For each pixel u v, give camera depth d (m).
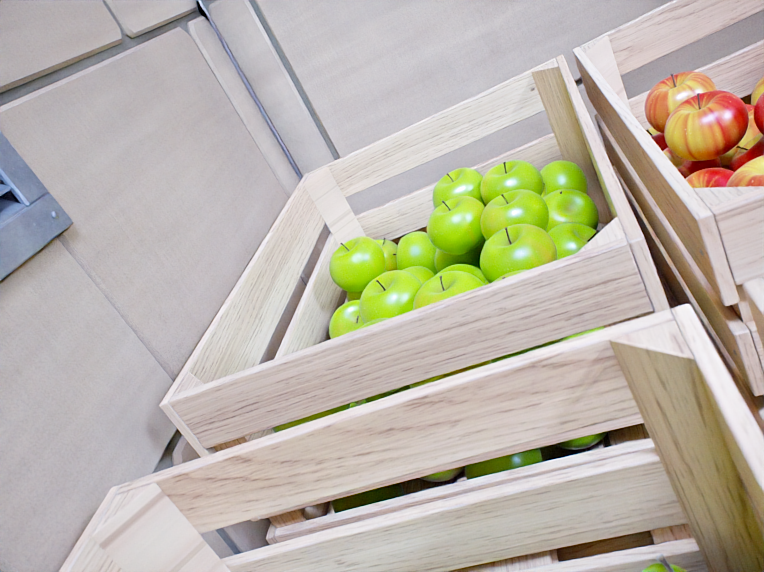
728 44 0.918
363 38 0.964
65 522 0.477
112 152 0.667
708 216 0.391
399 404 0.378
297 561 0.459
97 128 0.659
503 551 0.429
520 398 0.366
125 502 0.431
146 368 0.602
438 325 0.454
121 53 0.751
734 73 0.812
